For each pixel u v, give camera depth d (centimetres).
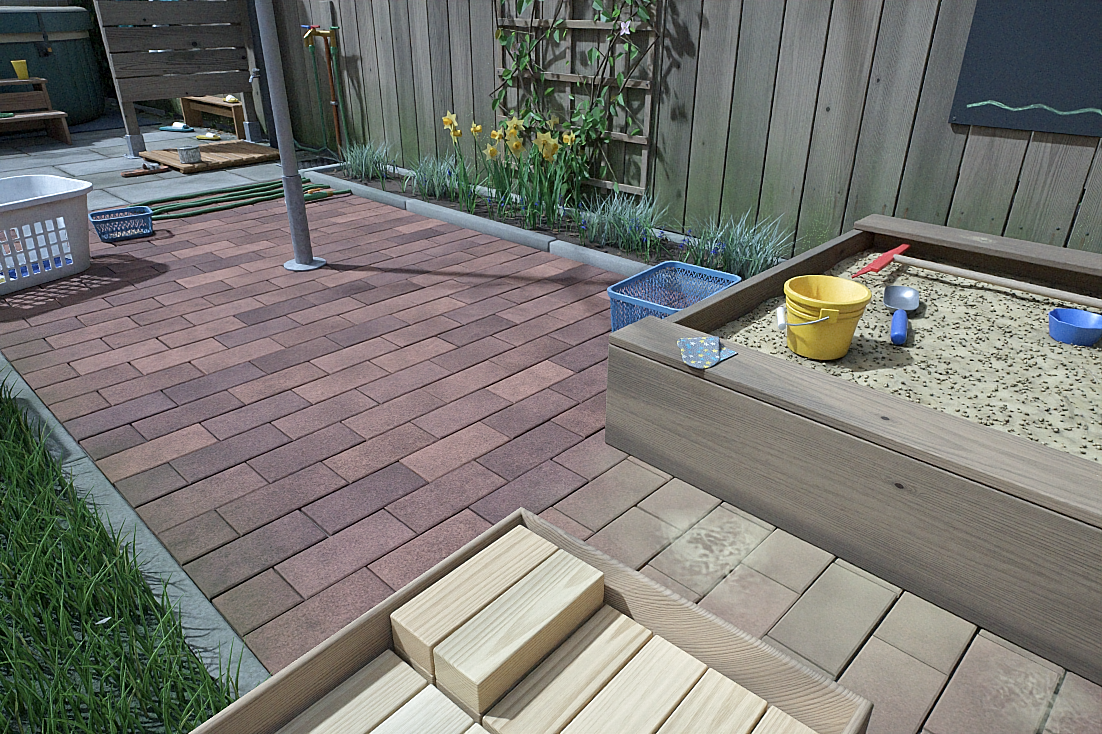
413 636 78.1
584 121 271.0
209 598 109.5
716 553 117.7
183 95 426.1
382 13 347.6
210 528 123.7
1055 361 143.1
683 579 112.4
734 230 234.7
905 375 138.4
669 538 121.0
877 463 106.4
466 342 190.9
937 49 192.5
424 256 255.7
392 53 352.1
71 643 101.4
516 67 294.0
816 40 213.0
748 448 121.9
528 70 294.8
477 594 83.1
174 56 416.5
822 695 71.9
